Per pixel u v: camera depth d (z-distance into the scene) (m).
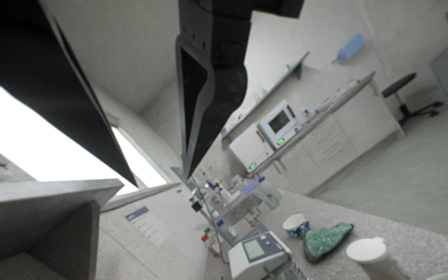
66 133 0.082
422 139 2.201
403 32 2.496
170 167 2.091
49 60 0.061
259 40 2.674
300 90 2.824
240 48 0.087
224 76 0.086
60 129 0.080
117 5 1.605
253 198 1.582
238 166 3.071
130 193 1.023
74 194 0.333
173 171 2.103
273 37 2.672
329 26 2.672
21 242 0.373
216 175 3.101
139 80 2.313
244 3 0.079
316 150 2.434
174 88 2.780
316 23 2.659
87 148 0.090
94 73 1.867
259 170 2.441
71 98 0.068
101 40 1.698
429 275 0.316
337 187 2.492
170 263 0.801
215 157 3.026
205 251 1.230
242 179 2.737
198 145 0.117
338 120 2.356
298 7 0.090
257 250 0.593
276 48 2.699
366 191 2.045
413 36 2.455
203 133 0.111
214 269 0.849
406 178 1.848
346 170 2.573
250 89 2.801
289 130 2.514
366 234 0.441
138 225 0.793
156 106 2.833
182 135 0.132
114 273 0.547
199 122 0.105
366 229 0.452
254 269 0.532
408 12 2.385
